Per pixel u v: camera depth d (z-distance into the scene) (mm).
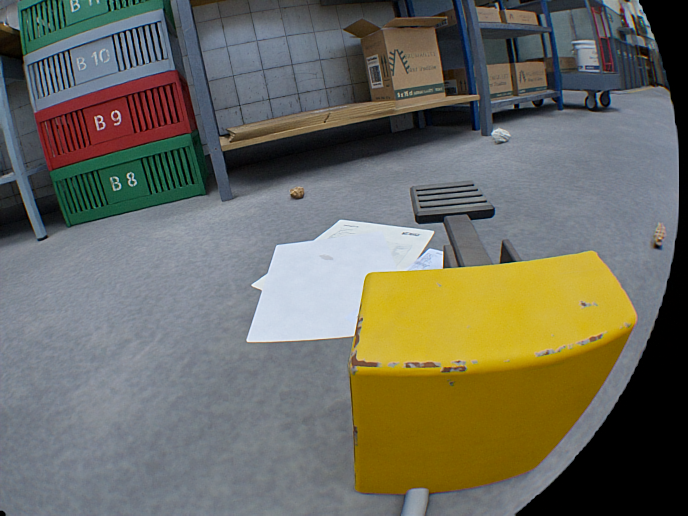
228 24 1433
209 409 272
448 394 102
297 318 396
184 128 1117
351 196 819
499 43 3132
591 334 73
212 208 982
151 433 245
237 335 386
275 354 339
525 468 94
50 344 405
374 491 147
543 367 81
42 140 1035
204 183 1295
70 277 655
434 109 1557
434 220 269
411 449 120
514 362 88
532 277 126
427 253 465
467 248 204
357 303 395
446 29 1265
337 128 1614
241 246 664
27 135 1402
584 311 87
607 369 63
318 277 482
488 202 252
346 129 1621
